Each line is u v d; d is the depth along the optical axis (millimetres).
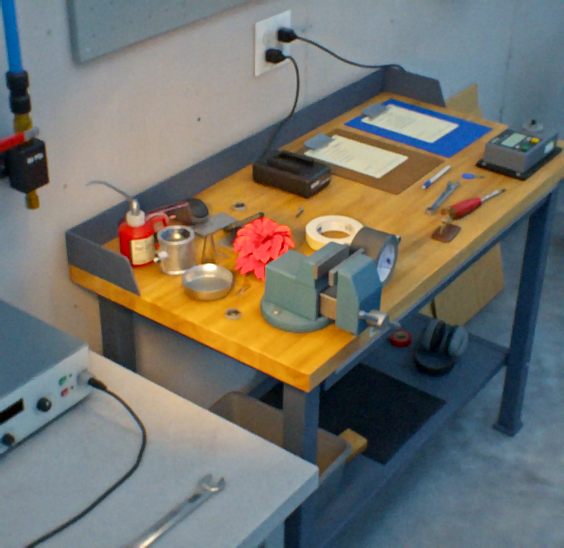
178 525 1503
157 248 2175
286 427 1974
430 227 2276
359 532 2720
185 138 2330
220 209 2328
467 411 3154
